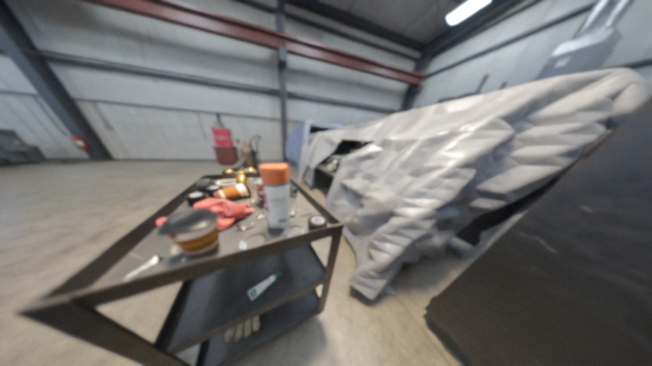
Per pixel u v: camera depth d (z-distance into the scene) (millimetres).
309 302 621
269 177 284
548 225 320
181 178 2871
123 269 236
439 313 565
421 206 605
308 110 5731
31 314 152
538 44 3565
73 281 188
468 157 573
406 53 5825
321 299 514
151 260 255
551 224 316
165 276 203
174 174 3158
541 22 3515
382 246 681
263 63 4610
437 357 558
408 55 5752
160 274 198
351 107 6235
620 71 514
